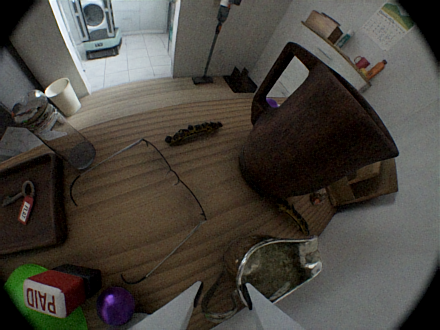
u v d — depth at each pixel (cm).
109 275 11.1
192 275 14.2
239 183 20.9
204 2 72.7
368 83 56.8
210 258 15.6
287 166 12.7
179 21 82.3
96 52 110.5
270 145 13.7
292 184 13.4
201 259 15.3
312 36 74.3
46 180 11.5
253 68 171.7
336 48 63.9
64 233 10.3
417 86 35.1
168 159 19.0
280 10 91.7
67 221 11.5
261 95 16.1
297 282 10.0
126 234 13.8
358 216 19.2
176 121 21.8
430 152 12.8
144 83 124.5
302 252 11.7
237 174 21.4
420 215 7.8
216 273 15.0
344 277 10.4
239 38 118.5
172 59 120.6
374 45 49.3
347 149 8.0
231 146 23.1
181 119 22.2
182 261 14.6
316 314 8.3
